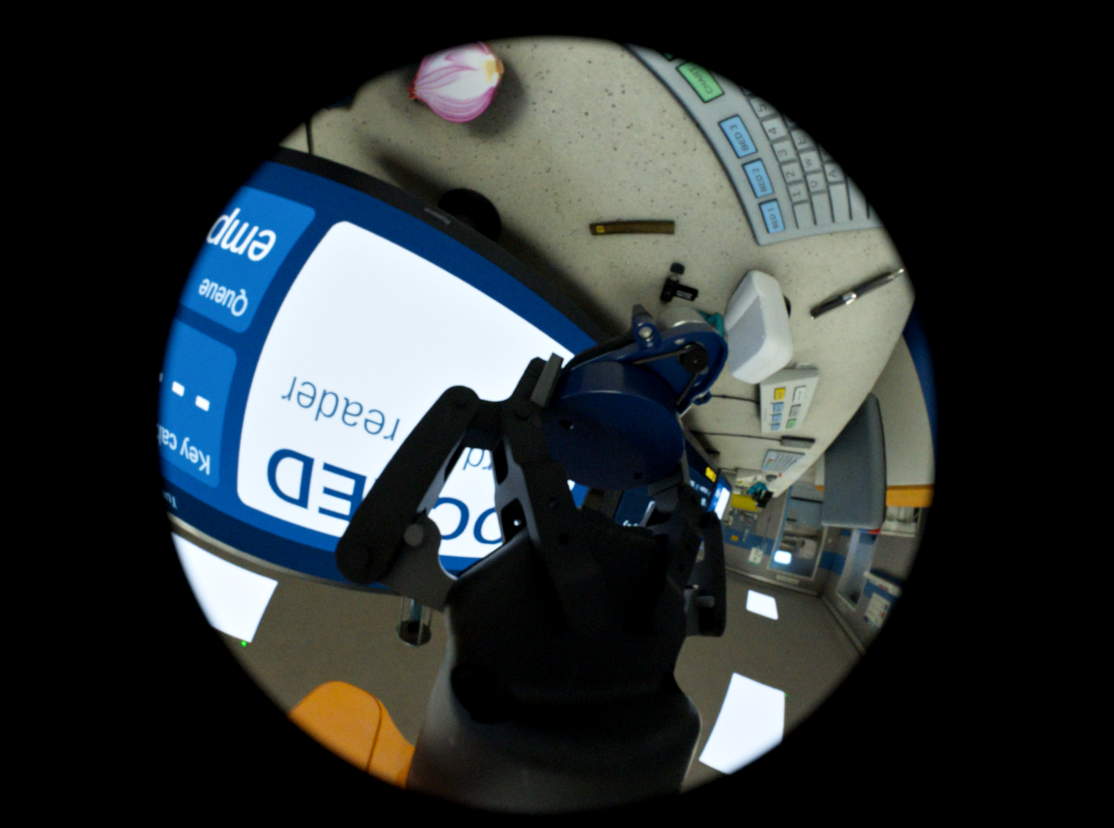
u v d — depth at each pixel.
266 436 0.076
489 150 0.120
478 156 0.127
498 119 0.086
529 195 0.174
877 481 0.172
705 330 0.066
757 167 0.057
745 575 3.511
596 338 0.217
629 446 0.090
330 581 0.105
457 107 0.058
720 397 0.449
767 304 0.138
